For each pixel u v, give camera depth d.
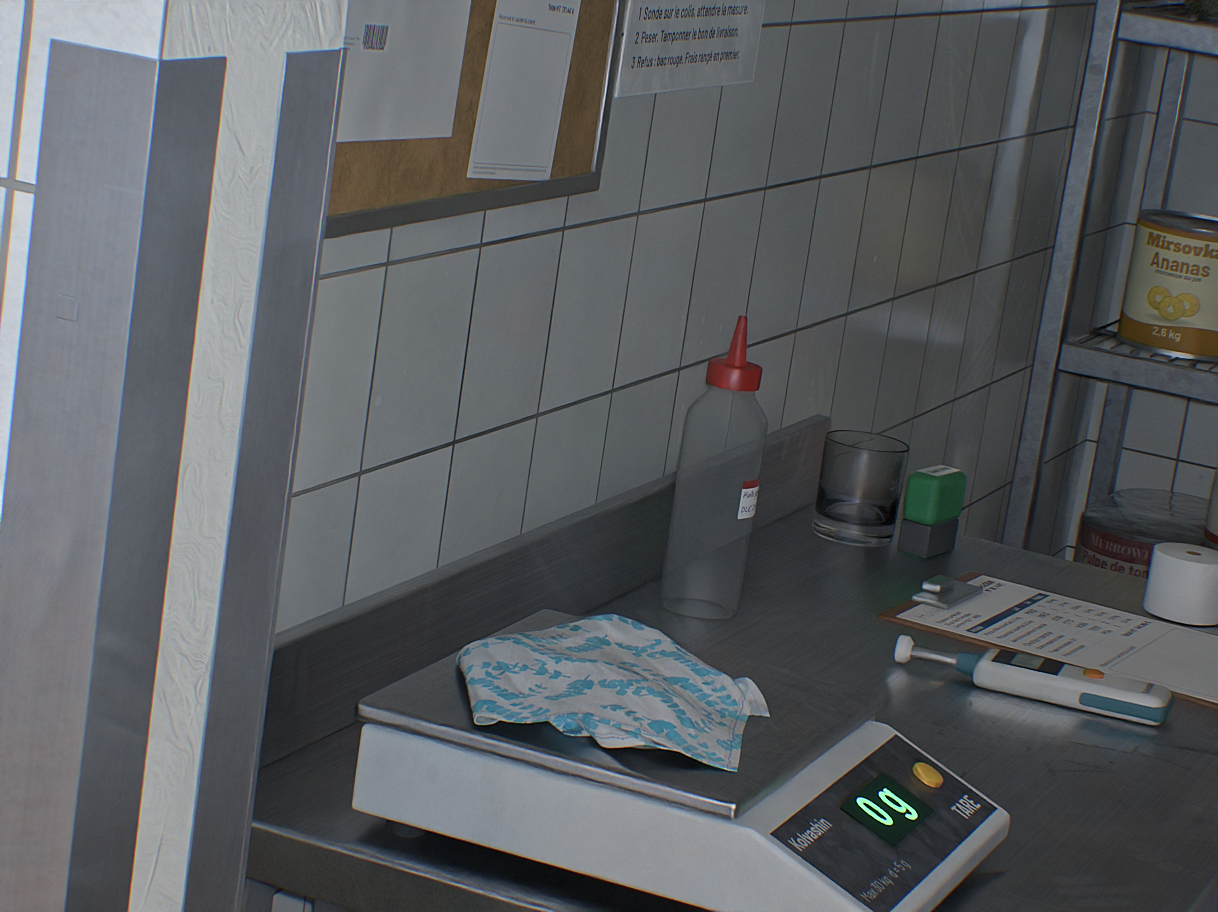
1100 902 2.062
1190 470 4.212
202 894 1.161
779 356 2.990
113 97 1.012
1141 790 2.314
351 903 1.964
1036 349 3.777
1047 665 2.521
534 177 2.342
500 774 1.947
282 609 2.136
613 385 2.610
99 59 1.012
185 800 1.135
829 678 2.484
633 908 1.929
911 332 3.380
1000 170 3.566
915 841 1.997
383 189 2.118
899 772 2.079
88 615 1.046
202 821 1.148
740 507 2.583
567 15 2.332
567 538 2.494
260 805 2.012
